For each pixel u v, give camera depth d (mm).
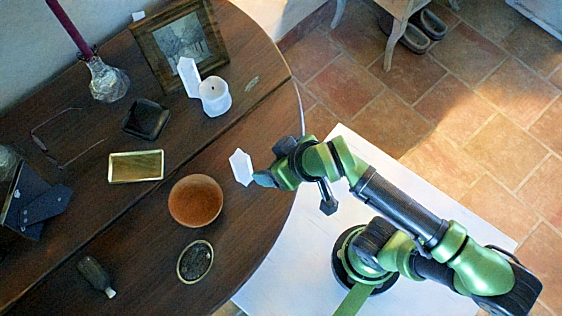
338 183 1232
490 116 1914
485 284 631
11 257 1018
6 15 1026
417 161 1845
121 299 976
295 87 1164
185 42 1096
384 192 656
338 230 1183
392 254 868
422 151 1861
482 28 2084
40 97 1175
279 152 777
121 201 1060
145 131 1101
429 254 647
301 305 1115
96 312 967
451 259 641
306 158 718
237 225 1030
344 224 1188
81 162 1101
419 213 648
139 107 1127
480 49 2040
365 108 1946
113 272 998
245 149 1101
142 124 1109
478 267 633
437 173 1823
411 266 821
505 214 1750
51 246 1024
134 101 1140
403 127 1905
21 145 1124
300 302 1117
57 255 1016
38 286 993
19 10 1040
